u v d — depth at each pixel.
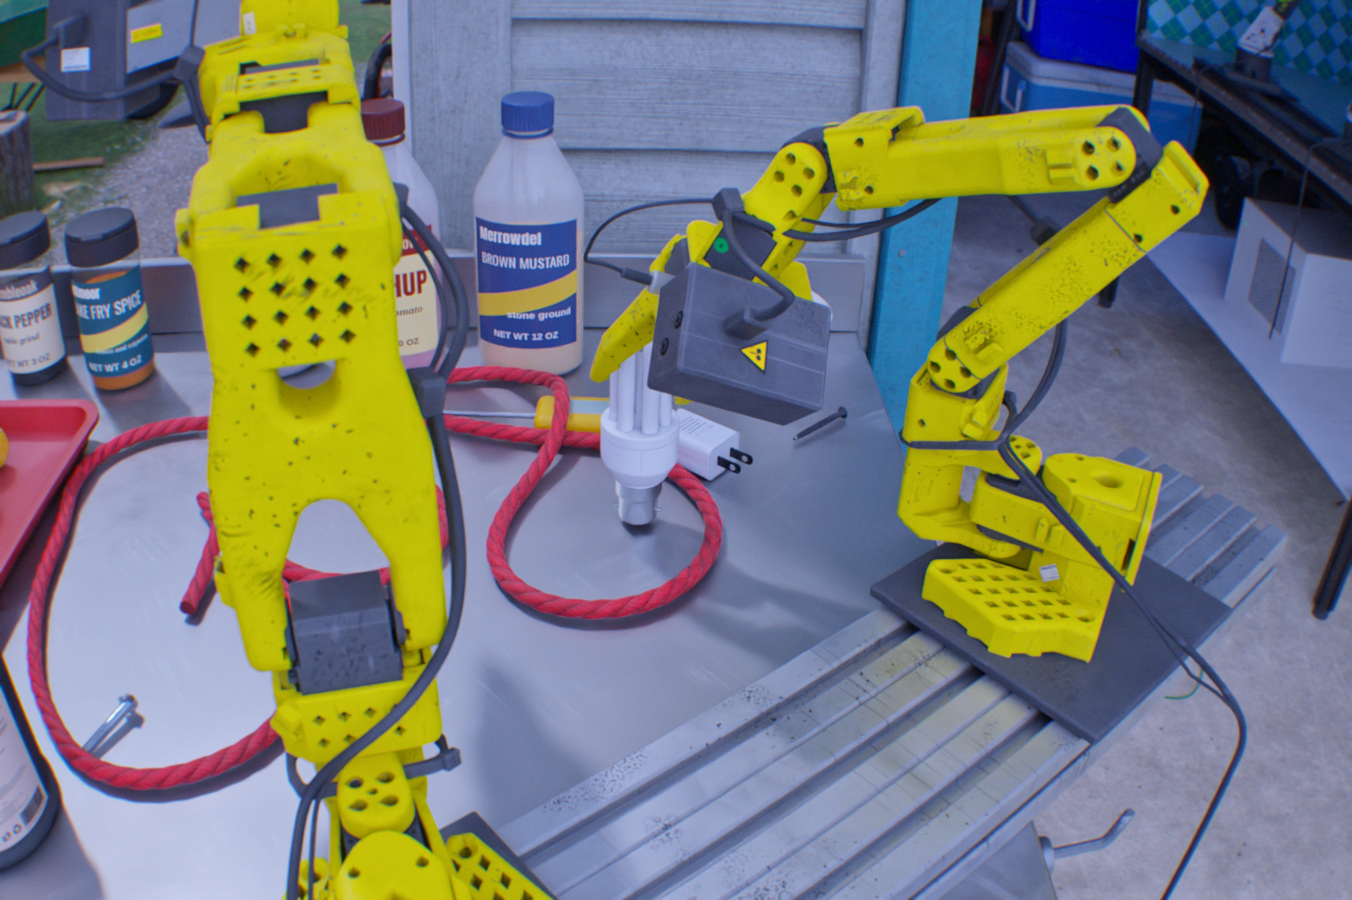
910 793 0.471
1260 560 0.610
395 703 0.365
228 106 0.373
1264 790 1.680
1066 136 0.433
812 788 0.482
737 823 0.458
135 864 0.461
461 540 0.348
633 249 0.864
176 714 0.540
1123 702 0.508
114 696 0.546
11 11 4.261
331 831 0.363
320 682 0.352
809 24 0.834
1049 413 2.630
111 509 0.676
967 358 0.499
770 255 0.519
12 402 0.729
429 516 0.333
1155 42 2.679
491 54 0.824
